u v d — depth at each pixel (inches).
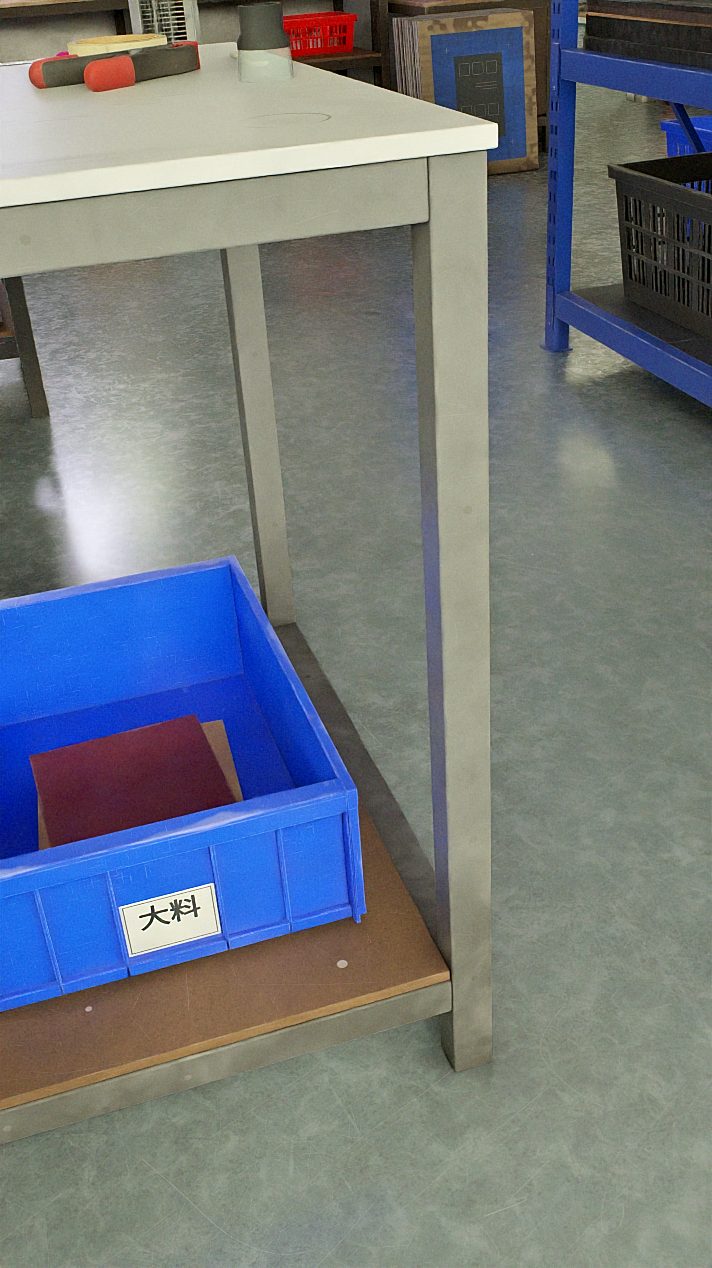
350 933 45.61
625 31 99.54
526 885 55.20
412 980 43.43
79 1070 40.86
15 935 41.77
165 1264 40.58
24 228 27.38
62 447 105.64
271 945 45.31
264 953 44.98
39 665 57.18
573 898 54.31
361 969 44.02
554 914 53.52
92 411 113.12
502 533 86.20
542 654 72.05
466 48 191.69
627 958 51.06
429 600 36.91
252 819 41.57
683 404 105.81
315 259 158.25
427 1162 43.30
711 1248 39.95
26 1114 40.54
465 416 33.11
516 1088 45.78
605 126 236.28
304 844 43.83
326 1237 41.07
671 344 101.64
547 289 118.52
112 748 55.70
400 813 52.24
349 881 45.02
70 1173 43.76
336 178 28.99
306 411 109.79
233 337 58.88
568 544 84.13
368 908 46.70
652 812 59.07
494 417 105.78
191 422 109.09
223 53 49.15
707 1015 48.22
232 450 102.73
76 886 41.57
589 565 81.31
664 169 110.45
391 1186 42.57
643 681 68.95
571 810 59.56
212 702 58.82
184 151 28.42
